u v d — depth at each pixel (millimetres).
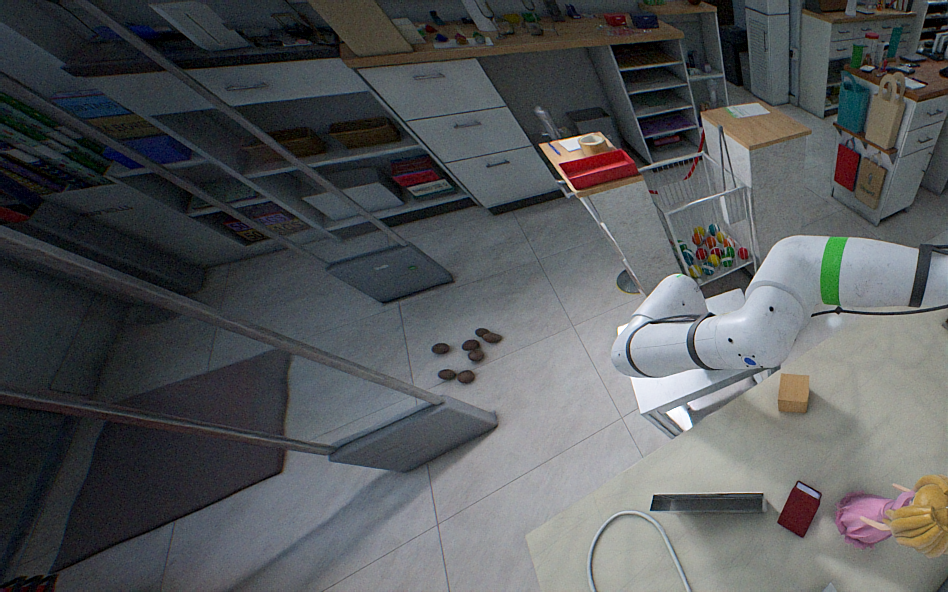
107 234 1544
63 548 1083
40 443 1235
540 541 507
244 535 1144
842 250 467
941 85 1909
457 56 1685
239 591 1058
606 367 1643
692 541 522
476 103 1849
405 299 1806
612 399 1543
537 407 1494
